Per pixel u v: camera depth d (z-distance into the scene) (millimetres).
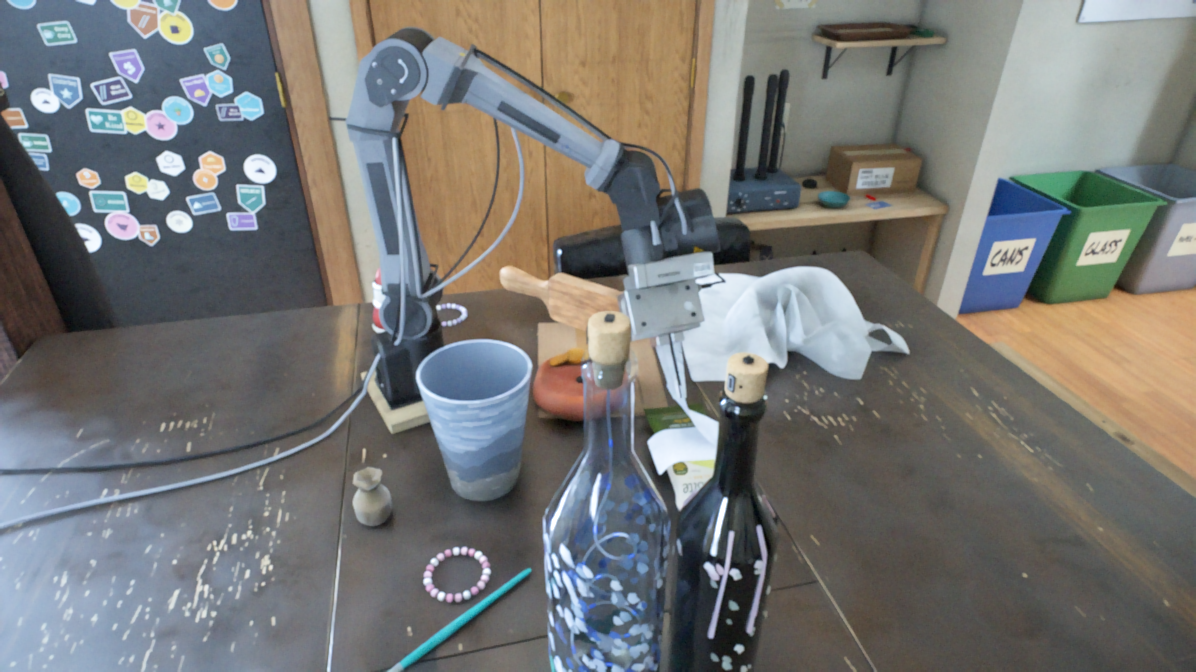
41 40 1814
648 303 834
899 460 863
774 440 894
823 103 2846
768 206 2624
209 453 868
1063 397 1464
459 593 698
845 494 814
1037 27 2331
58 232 1167
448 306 1174
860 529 769
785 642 653
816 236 3144
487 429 734
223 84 1939
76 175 1979
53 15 1794
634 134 2233
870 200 2740
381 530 767
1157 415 2429
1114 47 2986
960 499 808
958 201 2646
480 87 756
